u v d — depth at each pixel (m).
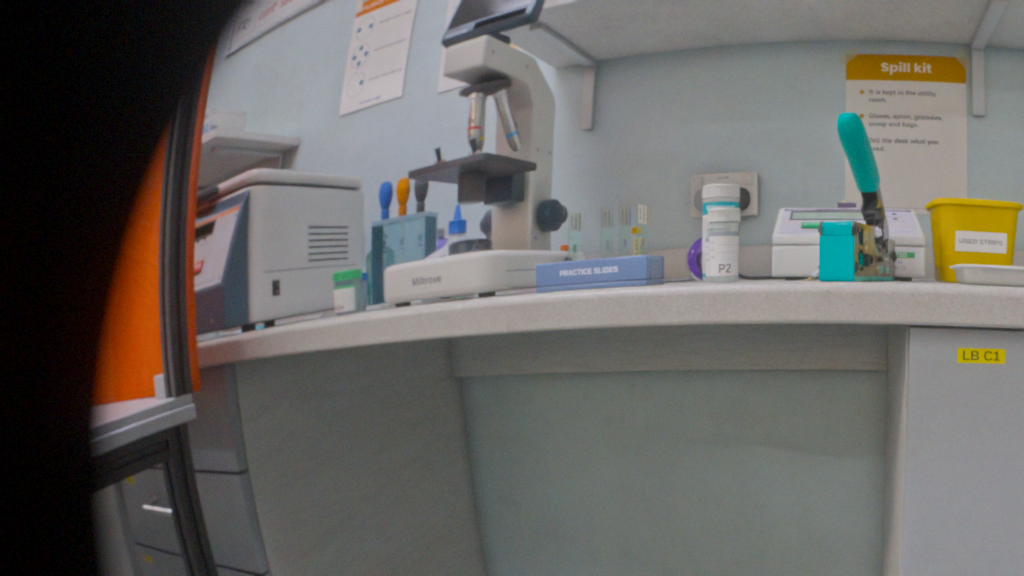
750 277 1.100
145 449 0.393
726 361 1.160
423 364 1.074
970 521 0.595
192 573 0.470
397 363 0.990
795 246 0.733
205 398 0.586
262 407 0.656
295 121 1.054
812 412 1.216
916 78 1.055
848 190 1.112
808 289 0.529
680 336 1.151
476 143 0.682
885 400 1.207
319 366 0.779
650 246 1.145
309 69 1.019
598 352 1.161
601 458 1.249
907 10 0.884
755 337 1.148
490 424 1.238
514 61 0.682
